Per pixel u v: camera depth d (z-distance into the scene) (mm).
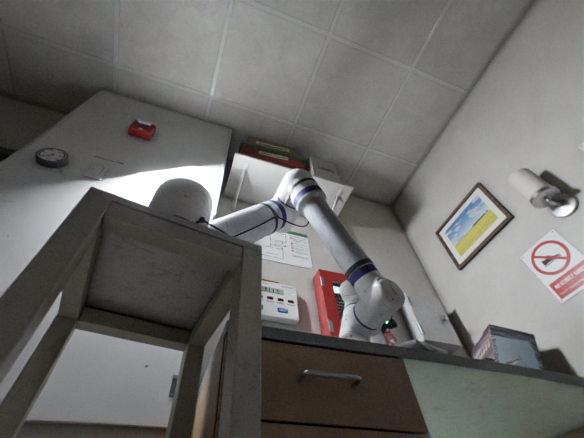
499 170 1835
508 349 1320
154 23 1871
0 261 964
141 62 1997
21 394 532
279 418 595
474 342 1726
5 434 492
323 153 2463
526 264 1557
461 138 2188
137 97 2128
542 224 1534
